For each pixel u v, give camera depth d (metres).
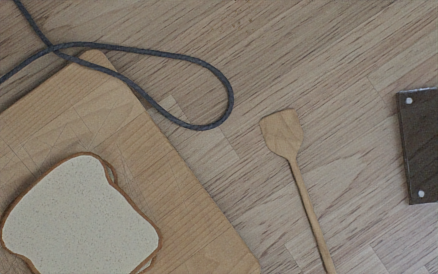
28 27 0.826
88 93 0.796
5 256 0.778
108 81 0.798
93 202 0.758
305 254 0.801
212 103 0.817
